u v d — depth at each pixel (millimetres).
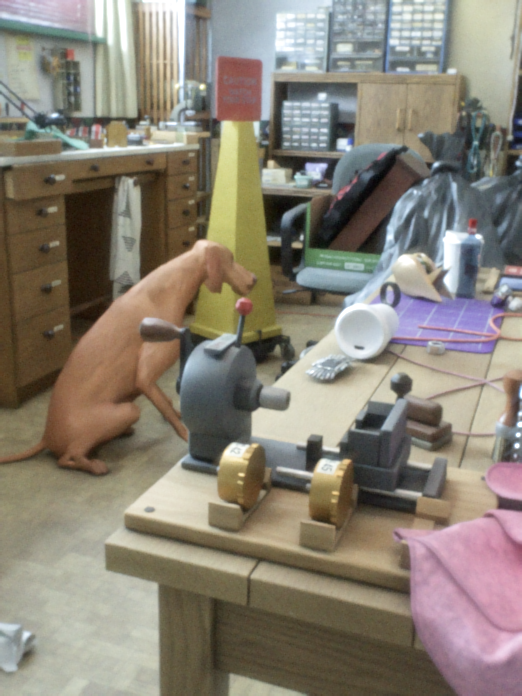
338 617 584
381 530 644
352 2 4226
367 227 3050
